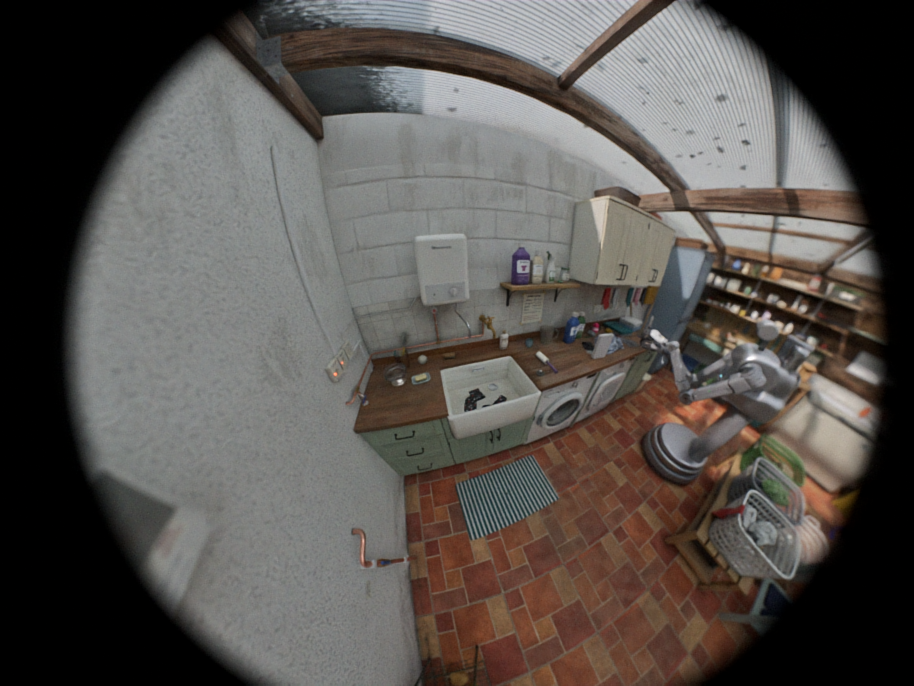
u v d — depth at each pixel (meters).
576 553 0.708
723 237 1.107
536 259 1.083
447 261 0.854
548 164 0.862
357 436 0.778
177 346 0.124
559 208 1.043
